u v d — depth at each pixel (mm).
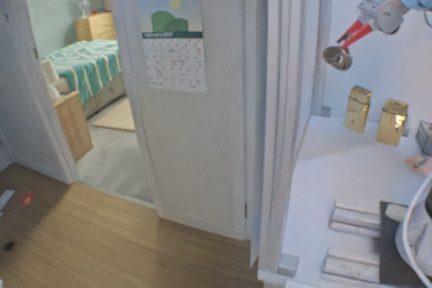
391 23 404
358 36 440
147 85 1200
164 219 1681
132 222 1659
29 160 2098
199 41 1001
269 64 244
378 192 558
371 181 590
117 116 2899
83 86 2625
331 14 712
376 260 377
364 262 380
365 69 751
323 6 676
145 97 1241
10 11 1245
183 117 1225
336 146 714
